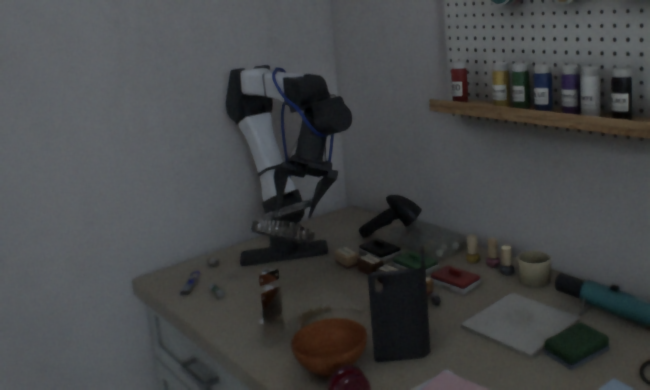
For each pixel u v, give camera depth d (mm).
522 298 1172
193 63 1484
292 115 1688
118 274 1403
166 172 1460
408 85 1564
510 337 1042
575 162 1244
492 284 1253
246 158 1602
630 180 1163
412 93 1558
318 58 1731
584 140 1221
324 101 1216
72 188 1322
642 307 1051
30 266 1279
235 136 1575
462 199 1491
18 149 1247
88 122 1334
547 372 954
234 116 1439
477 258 1355
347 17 1699
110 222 1382
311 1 1700
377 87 1654
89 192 1346
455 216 1517
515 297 1177
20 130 1247
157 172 1445
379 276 982
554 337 1002
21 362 1282
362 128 1729
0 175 1230
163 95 1440
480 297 1202
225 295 1272
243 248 1515
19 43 1234
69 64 1299
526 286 1236
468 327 1083
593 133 1161
